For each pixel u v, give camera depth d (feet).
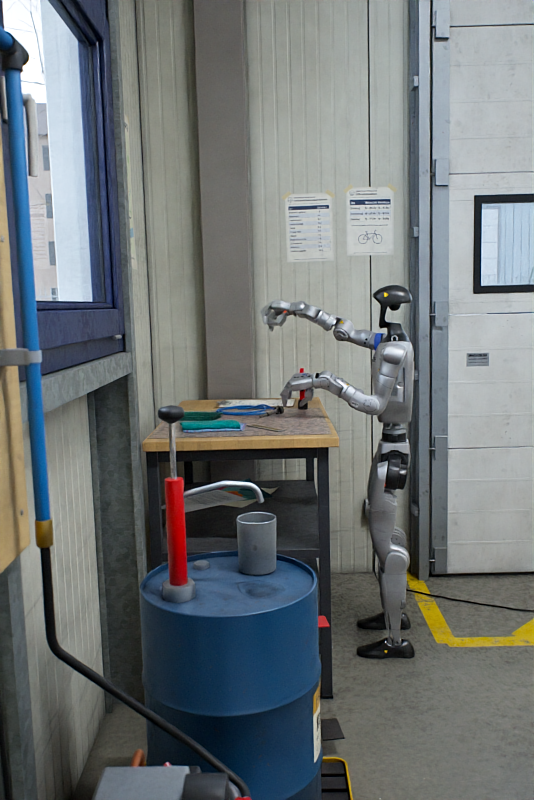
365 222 10.795
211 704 4.693
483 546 11.146
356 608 10.143
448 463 10.984
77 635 6.675
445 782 6.432
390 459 8.510
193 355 11.065
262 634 4.676
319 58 10.510
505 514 11.080
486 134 10.372
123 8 9.594
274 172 10.715
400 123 10.617
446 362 10.784
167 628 4.750
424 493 10.914
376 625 9.465
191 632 4.660
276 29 10.461
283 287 10.927
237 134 10.333
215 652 4.645
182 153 10.687
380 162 10.689
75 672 6.580
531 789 6.310
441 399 10.855
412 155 10.566
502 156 10.410
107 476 7.548
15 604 3.853
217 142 10.348
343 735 6.809
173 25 10.463
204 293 10.625
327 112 10.603
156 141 10.667
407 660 8.635
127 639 7.774
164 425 8.404
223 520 8.752
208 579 5.343
